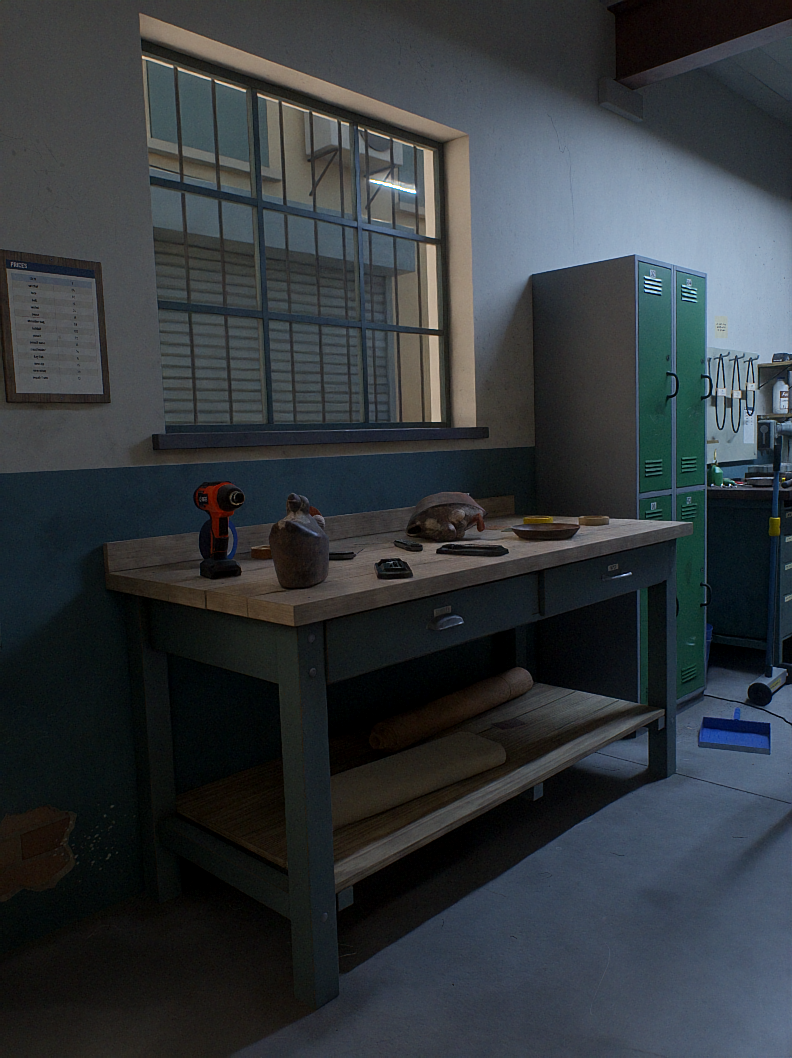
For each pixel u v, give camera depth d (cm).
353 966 188.4
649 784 280.0
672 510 333.8
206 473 231.8
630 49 367.7
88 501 207.9
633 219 390.4
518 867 229.1
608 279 312.0
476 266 310.7
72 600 206.1
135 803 220.9
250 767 247.1
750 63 427.6
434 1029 167.4
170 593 190.0
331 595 168.8
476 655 321.3
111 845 216.5
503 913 207.3
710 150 444.2
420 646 190.9
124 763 218.1
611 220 376.7
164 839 213.7
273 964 190.1
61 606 204.2
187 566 217.3
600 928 199.6
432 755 231.0
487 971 185.0
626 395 311.5
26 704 199.2
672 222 417.7
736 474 487.5
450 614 196.3
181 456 225.9
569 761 240.9
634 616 318.1
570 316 324.6
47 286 196.6
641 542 255.9
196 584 188.2
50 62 196.3
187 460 227.3
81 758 209.6
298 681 166.9
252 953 194.5
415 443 291.5
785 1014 168.1
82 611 208.1
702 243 442.5
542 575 225.6
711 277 452.0
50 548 201.6
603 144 369.0
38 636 200.5
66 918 208.7
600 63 364.3
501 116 317.1
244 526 240.3
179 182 235.5
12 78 190.4
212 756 237.4
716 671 407.6
